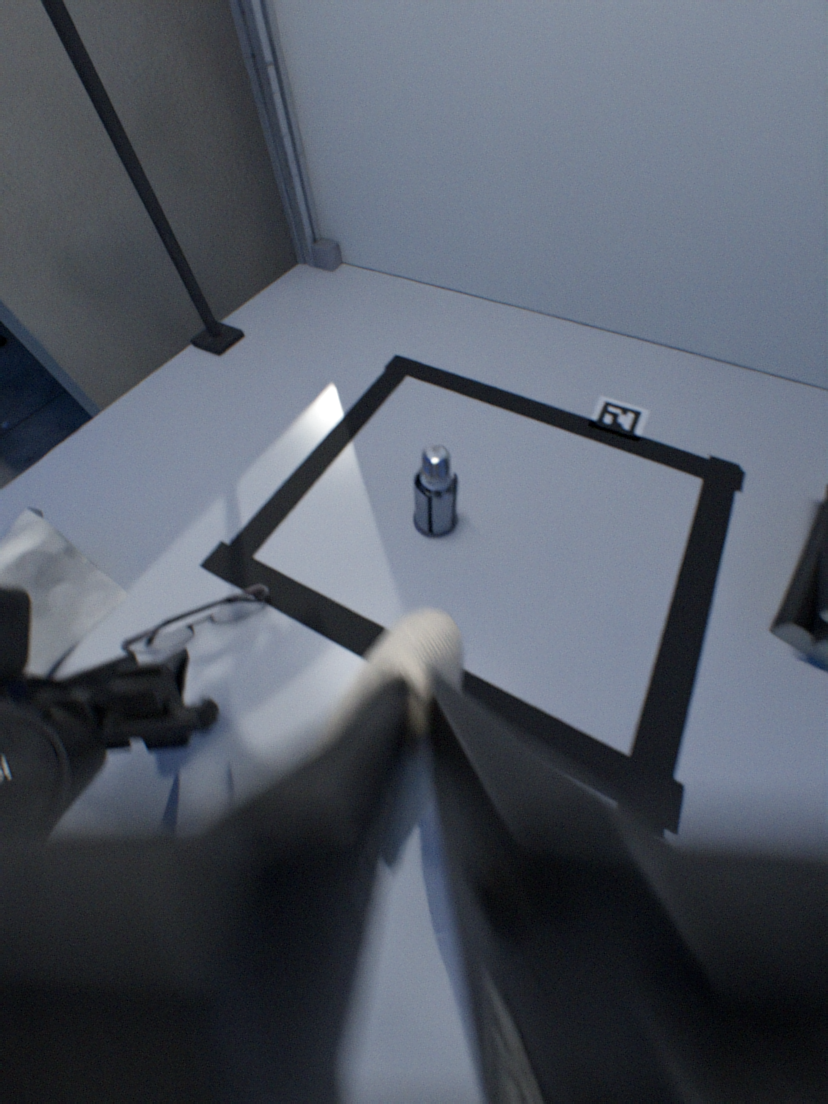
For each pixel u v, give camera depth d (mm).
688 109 391
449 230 593
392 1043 242
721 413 500
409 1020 246
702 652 353
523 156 483
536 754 54
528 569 401
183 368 587
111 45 602
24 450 1594
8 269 615
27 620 184
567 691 341
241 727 337
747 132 383
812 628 333
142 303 802
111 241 713
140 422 532
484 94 456
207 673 361
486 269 611
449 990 253
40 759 135
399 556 414
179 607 394
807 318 470
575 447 480
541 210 518
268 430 514
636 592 384
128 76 635
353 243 686
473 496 449
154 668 227
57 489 478
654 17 357
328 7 461
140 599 400
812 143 369
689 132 402
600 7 368
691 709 330
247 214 908
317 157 602
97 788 317
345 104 530
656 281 517
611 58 389
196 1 664
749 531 413
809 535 403
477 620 376
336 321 632
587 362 558
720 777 305
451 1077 234
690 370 543
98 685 274
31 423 1674
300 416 525
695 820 292
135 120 667
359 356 584
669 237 476
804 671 342
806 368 508
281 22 493
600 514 430
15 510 464
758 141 384
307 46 500
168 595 401
